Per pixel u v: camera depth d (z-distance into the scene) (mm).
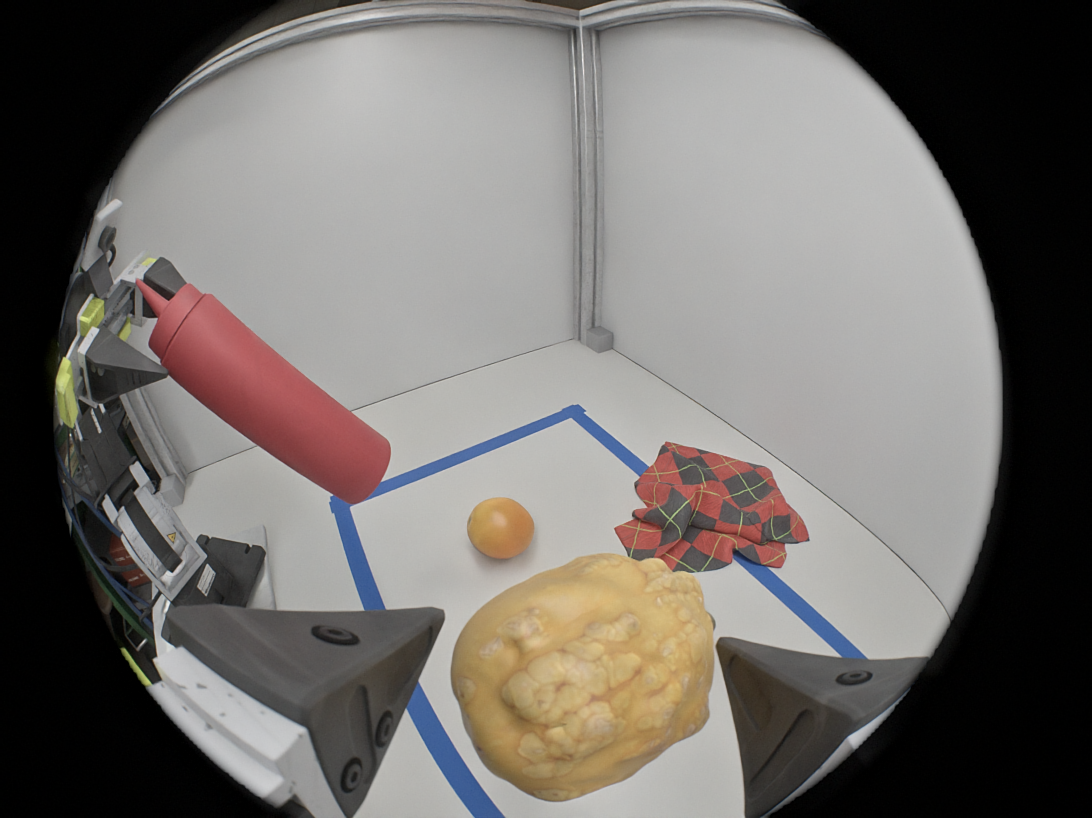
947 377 245
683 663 69
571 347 803
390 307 608
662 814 176
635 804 192
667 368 677
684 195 509
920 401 290
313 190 454
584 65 496
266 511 469
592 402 650
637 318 701
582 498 489
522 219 646
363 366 631
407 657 63
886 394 335
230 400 178
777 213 393
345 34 332
